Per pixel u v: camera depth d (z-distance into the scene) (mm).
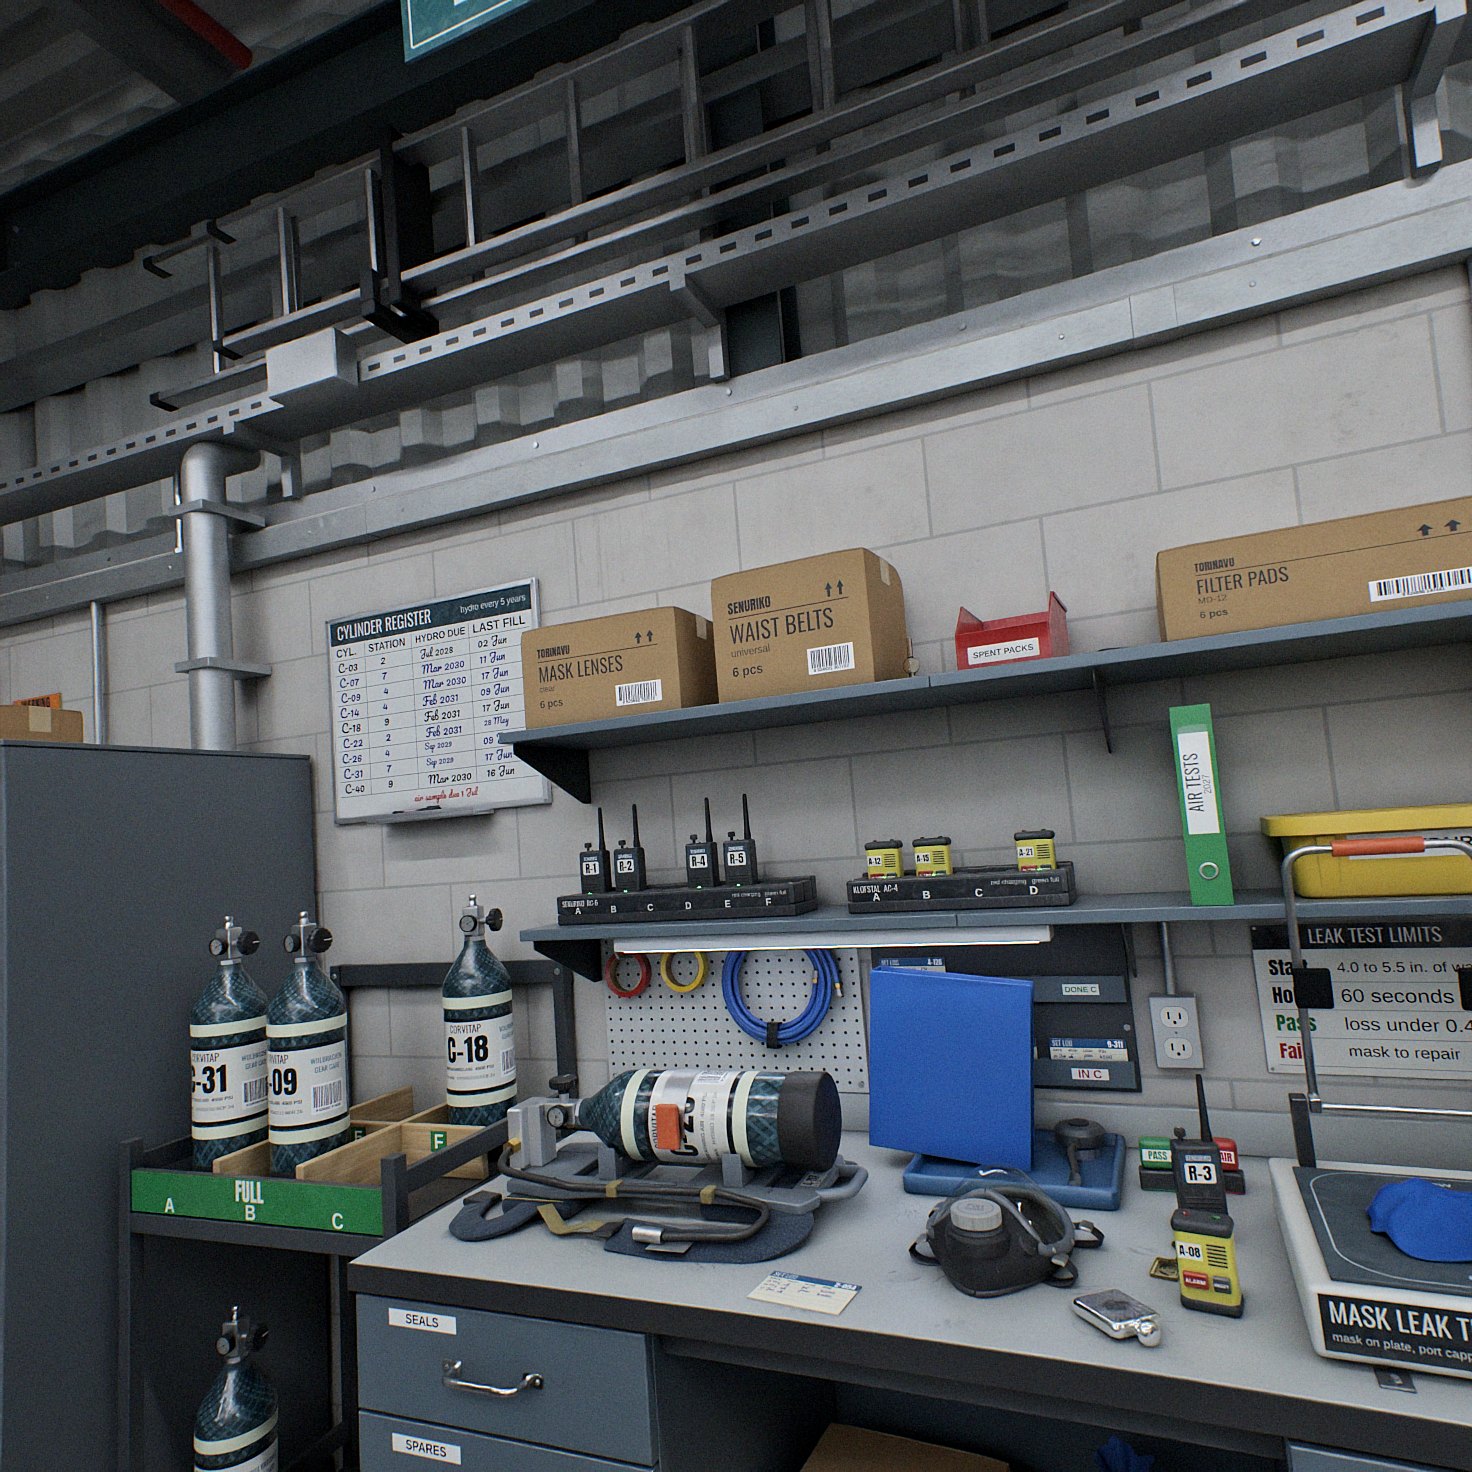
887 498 1931
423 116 2617
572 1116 1667
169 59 2808
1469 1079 1516
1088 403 1787
